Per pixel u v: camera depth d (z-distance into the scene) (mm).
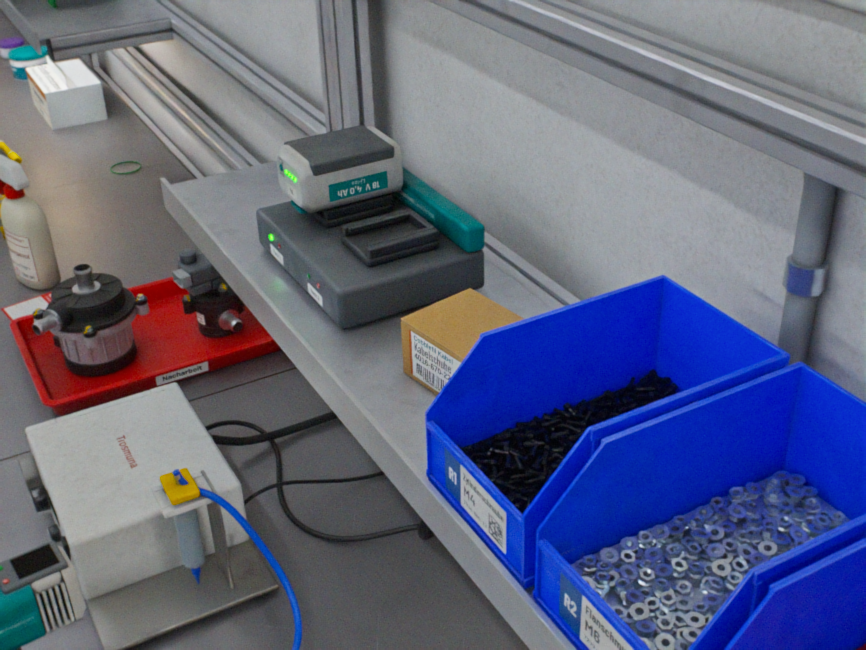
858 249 829
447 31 1299
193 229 1324
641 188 1048
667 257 1042
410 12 1369
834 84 806
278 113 1719
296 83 1795
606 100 1058
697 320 895
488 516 807
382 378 1023
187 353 1698
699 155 960
